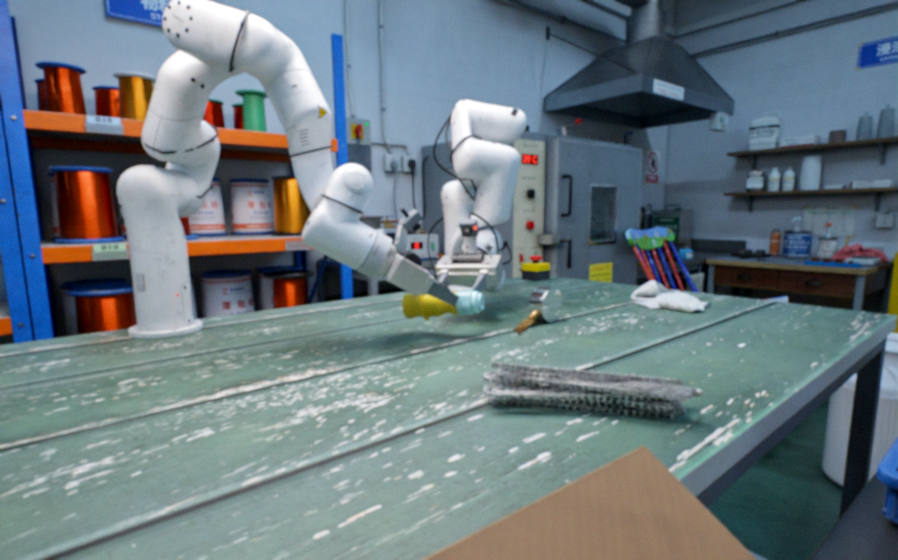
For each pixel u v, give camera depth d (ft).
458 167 3.490
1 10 4.174
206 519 1.190
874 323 3.180
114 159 6.127
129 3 5.987
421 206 9.066
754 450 1.840
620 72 9.497
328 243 2.535
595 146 7.958
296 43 7.336
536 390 1.850
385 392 2.027
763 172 11.837
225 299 6.466
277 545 1.094
